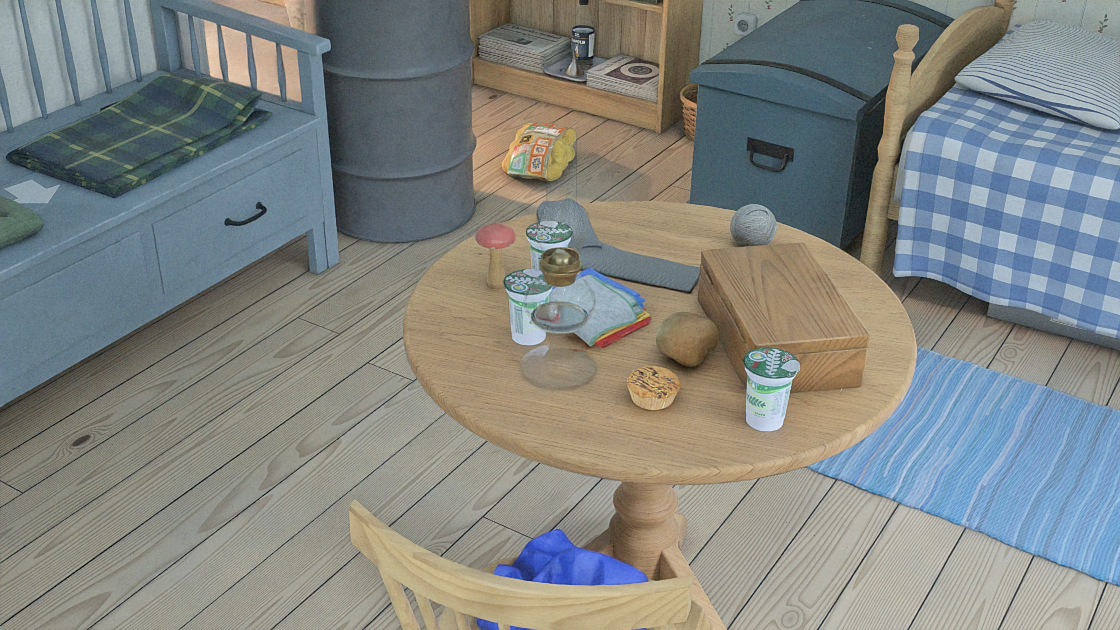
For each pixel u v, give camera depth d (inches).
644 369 72.63
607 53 186.61
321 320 134.09
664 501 86.75
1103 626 98.38
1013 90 129.64
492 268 81.97
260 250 132.64
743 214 86.34
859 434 70.44
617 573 72.90
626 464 67.50
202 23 147.38
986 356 129.98
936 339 132.56
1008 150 122.48
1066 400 123.27
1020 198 122.38
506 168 162.91
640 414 71.28
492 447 116.22
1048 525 107.85
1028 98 128.98
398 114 140.53
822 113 134.68
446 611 74.43
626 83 176.30
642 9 180.23
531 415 71.06
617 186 161.95
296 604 99.16
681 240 88.52
